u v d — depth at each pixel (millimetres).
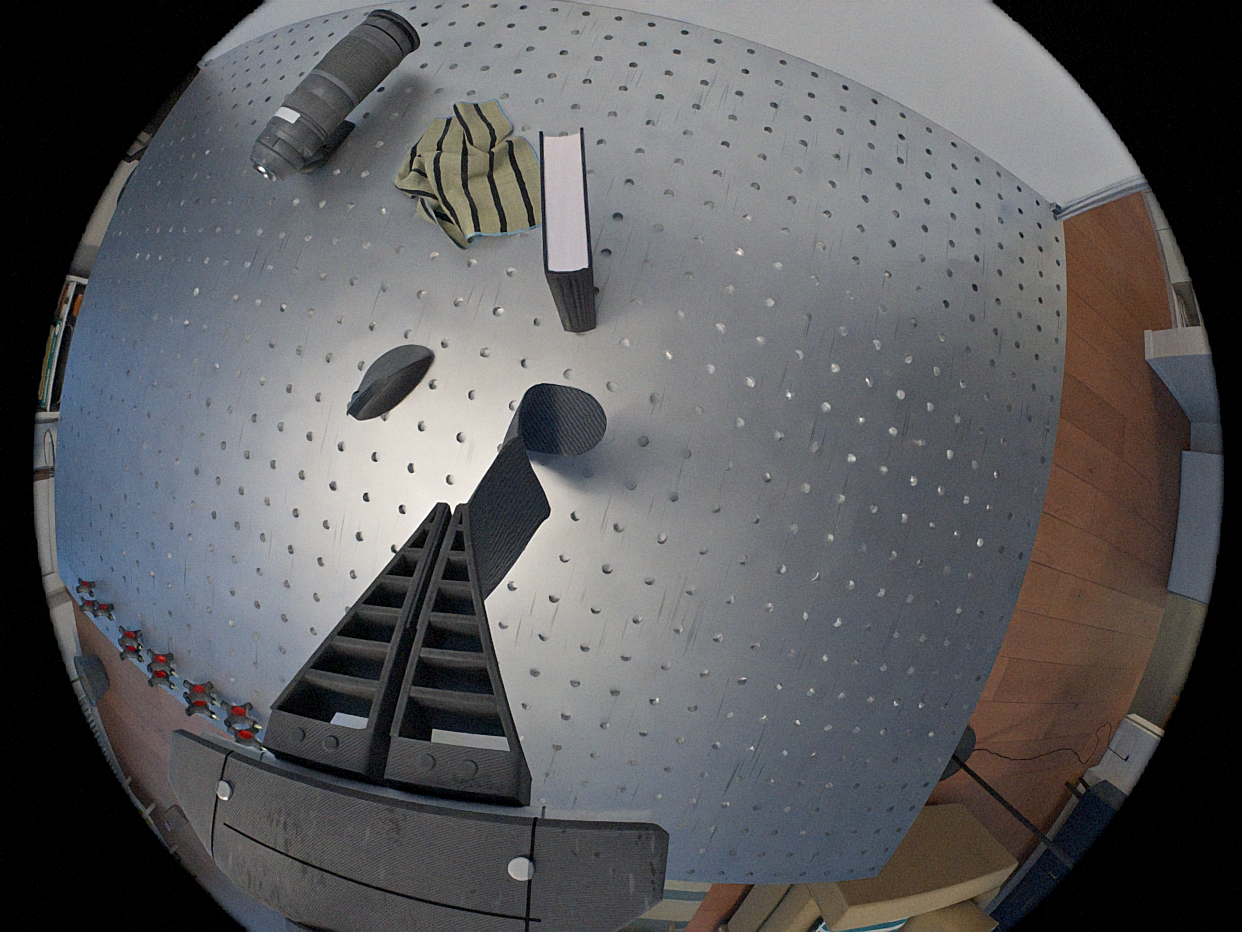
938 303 608
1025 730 1569
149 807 1288
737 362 599
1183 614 1662
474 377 586
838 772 641
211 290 555
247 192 548
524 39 557
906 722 642
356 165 558
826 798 643
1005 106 455
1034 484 632
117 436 555
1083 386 1489
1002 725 1555
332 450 581
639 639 613
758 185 589
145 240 534
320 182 556
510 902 79
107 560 564
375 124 555
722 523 609
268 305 564
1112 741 1642
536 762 617
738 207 588
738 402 602
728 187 586
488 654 136
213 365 563
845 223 595
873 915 923
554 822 96
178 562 575
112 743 1364
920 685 639
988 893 951
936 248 603
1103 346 1488
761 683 624
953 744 652
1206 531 1218
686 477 604
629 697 617
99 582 564
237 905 1462
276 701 112
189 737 89
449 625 145
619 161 577
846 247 597
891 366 609
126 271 535
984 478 625
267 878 67
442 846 87
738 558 625
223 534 578
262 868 69
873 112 587
